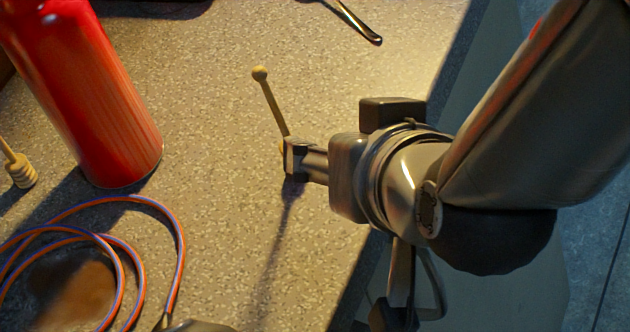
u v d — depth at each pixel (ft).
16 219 3.220
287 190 3.022
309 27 3.412
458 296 3.978
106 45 2.933
